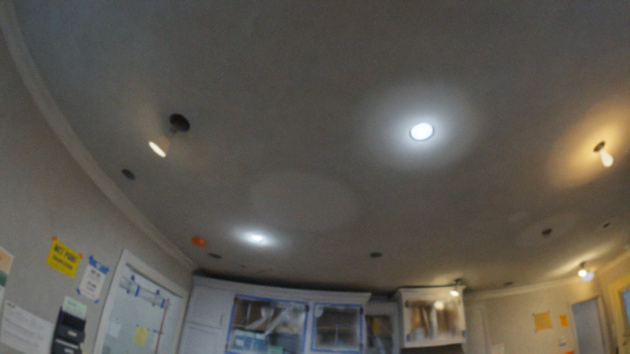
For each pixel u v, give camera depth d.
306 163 1.302
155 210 1.822
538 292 3.269
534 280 3.087
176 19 0.742
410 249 2.066
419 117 1.046
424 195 1.469
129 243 1.796
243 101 1.023
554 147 1.108
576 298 3.085
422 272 2.528
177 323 2.360
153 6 0.692
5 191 0.670
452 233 1.834
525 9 0.649
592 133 1.001
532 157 1.177
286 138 1.176
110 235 1.577
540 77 0.832
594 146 1.071
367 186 1.425
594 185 1.333
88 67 0.845
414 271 2.501
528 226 1.760
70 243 1.169
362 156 1.244
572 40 0.683
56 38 0.694
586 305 3.262
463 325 2.606
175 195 1.618
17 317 0.580
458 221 1.694
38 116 0.900
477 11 0.691
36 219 0.900
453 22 0.733
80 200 1.291
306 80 0.942
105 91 0.957
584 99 0.864
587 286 3.178
